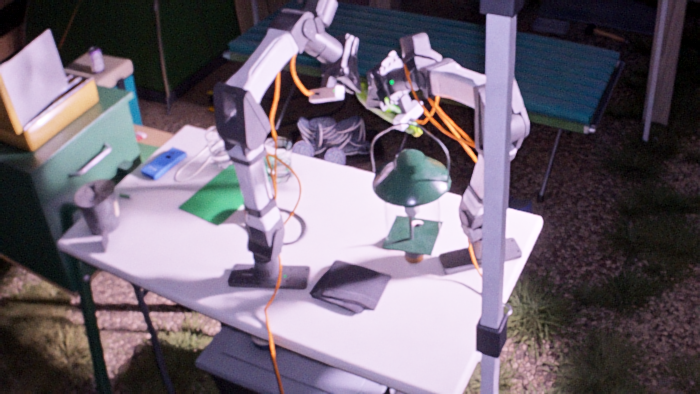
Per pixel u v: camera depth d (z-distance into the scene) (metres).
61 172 1.776
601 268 2.829
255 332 1.508
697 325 2.591
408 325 1.526
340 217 1.804
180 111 3.702
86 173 1.876
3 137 1.749
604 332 2.528
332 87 1.561
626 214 3.084
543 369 2.423
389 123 3.629
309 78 3.996
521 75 3.035
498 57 0.860
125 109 1.983
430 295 1.599
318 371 1.922
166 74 3.672
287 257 1.680
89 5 3.730
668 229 2.995
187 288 1.582
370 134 3.530
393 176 1.249
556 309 2.617
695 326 2.589
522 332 2.549
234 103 1.374
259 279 1.588
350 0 4.914
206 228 1.753
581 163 3.395
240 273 1.614
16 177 1.705
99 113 1.887
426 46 1.601
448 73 1.508
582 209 3.123
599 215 3.093
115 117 1.948
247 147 1.368
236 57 3.280
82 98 1.872
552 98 2.893
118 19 3.667
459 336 1.507
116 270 1.624
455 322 1.538
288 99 3.557
